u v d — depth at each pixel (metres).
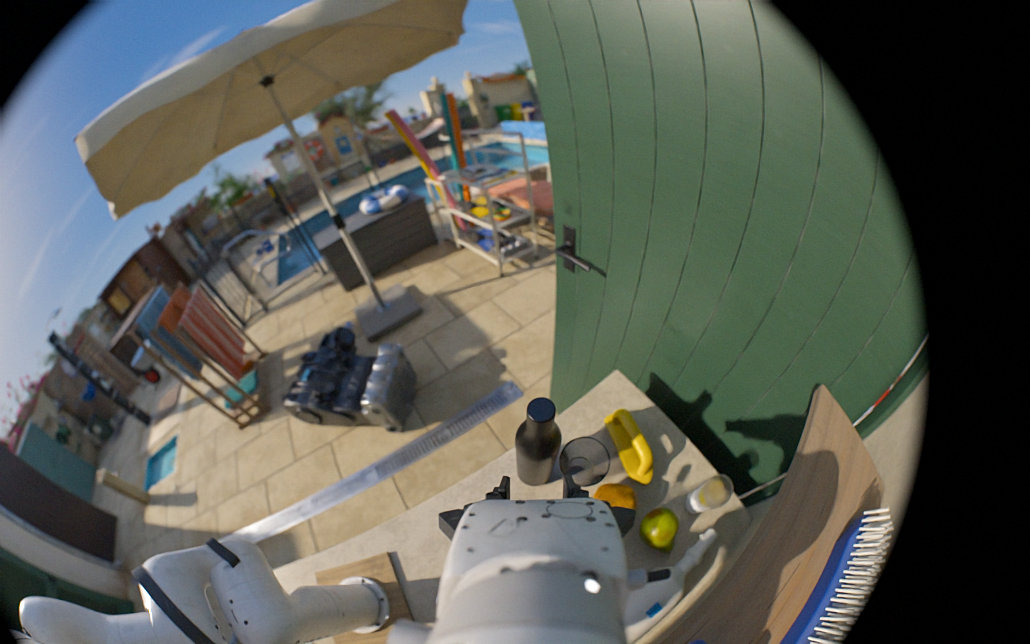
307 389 1.677
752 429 0.351
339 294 2.909
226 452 1.991
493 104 7.614
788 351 0.227
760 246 0.221
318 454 1.742
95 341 2.586
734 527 0.279
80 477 2.190
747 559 0.081
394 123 1.859
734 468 0.423
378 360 1.600
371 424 1.671
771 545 0.072
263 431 2.013
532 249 2.265
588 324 0.831
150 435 2.573
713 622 0.066
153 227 5.095
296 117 1.790
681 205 0.336
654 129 0.281
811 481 0.072
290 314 3.005
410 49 1.220
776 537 0.073
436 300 2.355
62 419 2.369
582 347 0.930
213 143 1.520
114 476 1.562
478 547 0.121
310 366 1.825
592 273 0.689
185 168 1.353
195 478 1.907
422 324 2.220
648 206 0.408
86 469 2.414
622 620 0.054
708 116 0.173
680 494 0.380
